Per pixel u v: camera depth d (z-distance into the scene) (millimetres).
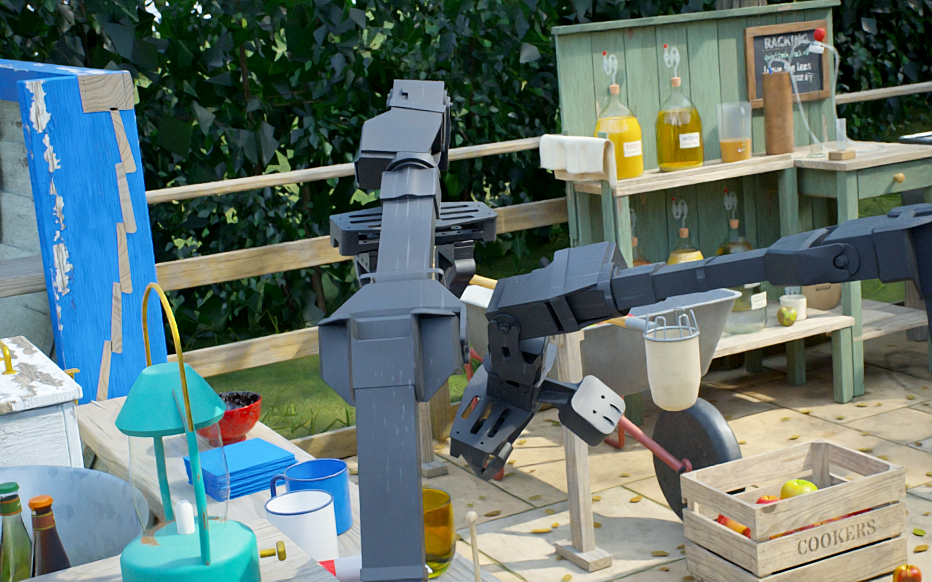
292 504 1711
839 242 1055
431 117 1192
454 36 6821
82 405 2529
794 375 5302
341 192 7161
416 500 933
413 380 946
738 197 5422
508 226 5109
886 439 4636
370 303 1039
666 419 3973
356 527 1797
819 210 5644
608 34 5072
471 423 1267
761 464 3740
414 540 929
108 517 1862
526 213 5137
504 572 3816
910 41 9718
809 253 1059
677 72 5234
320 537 1649
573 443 3755
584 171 4781
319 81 6793
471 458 1326
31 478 1932
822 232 1131
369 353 951
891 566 3571
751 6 5855
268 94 7280
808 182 5201
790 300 5012
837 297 5490
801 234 1129
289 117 7280
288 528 1638
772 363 5659
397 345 950
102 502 1870
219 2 6607
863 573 3533
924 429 4691
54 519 1776
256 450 2028
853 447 4573
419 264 1072
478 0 6976
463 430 1261
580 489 3780
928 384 5190
